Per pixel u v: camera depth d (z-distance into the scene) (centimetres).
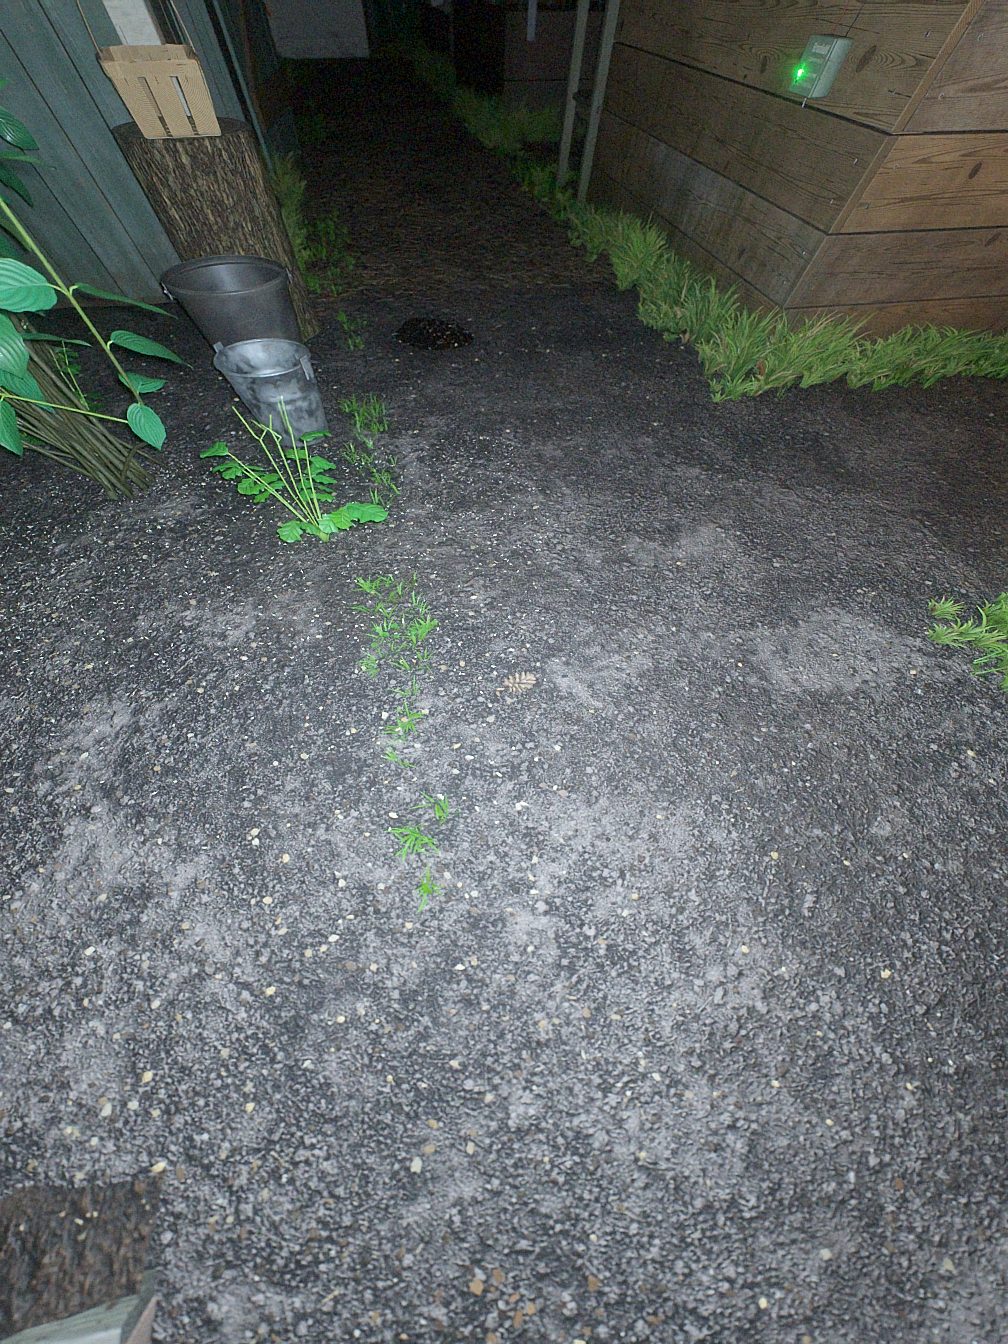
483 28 248.5
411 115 289.3
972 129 81.7
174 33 111.1
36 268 127.2
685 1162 43.7
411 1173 43.1
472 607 79.4
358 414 110.9
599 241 164.5
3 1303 37.5
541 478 98.7
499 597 80.6
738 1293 39.5
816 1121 45.3
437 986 50.8
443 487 95.7
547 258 164.1
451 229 179.7
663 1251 40.7
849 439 106.7
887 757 65.4
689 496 95.8
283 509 92.4
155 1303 39.0
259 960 52.0
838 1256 40.6
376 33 404.8
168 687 70.6
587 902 55.4
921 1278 40.1
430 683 71.3
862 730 67.7
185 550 86.2
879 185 87.9
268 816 60.3
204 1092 46.1
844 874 57.3
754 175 108.8
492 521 91.2
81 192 114.0
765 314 114.4
